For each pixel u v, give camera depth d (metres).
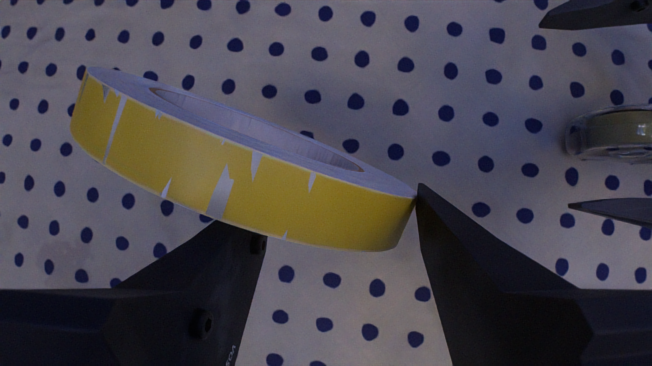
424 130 0.279
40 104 0.302
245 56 0.292
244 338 0.277
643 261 0.261
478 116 0.277
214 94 0.292
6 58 0.308
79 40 0.304
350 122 0.283
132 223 0.289
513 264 0.080
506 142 0.274
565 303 0.053
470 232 0.093
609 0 0.112
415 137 0.279
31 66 0.306
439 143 0.278
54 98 0.301
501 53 0.279
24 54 0.307
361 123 0.282
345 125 0.283
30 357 0.053
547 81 0.276
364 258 0.275
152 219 0.288
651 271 0.260
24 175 0.298
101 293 0.060
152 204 0.289
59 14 0.307
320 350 0.272
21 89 0.305
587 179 0.268
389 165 0.279
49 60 0.305
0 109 0.305
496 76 0.278
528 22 0.280
